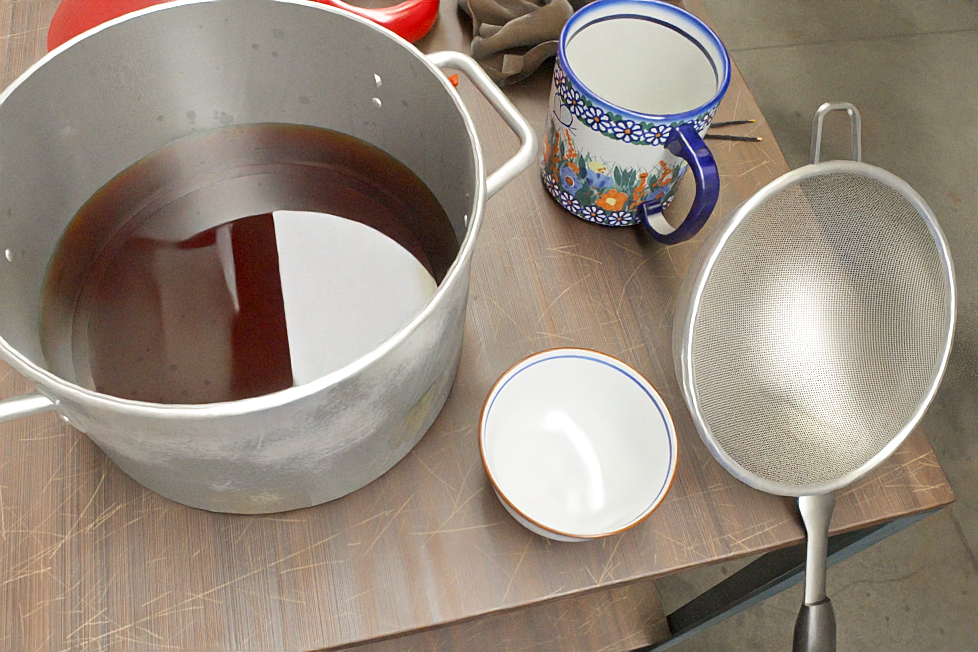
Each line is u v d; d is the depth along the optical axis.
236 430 0.272
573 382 0.379
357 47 0.361
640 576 0.369
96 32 0.333
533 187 0.476
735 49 1.532
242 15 0.357
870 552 1.063
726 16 1.579
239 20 0.359
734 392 0.419
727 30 1.558
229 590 0.351
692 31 0.423
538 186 0.477
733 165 0.498
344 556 0.363
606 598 0.852
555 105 0.418
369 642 0.353
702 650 0.985
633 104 0.481
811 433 0.411
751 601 0.609
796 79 1.505
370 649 0.808
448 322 0.317
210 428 0.267
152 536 0.360
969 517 1.098
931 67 1.558
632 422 0.375
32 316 0.343
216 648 0.339
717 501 0.389
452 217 0.386
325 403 0.277
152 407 0.253
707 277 0.332
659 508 0.385
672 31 0.431
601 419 0.388
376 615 0.351
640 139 0.393
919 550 1.069
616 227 0.467
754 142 0.509
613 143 0.400
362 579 0.358
